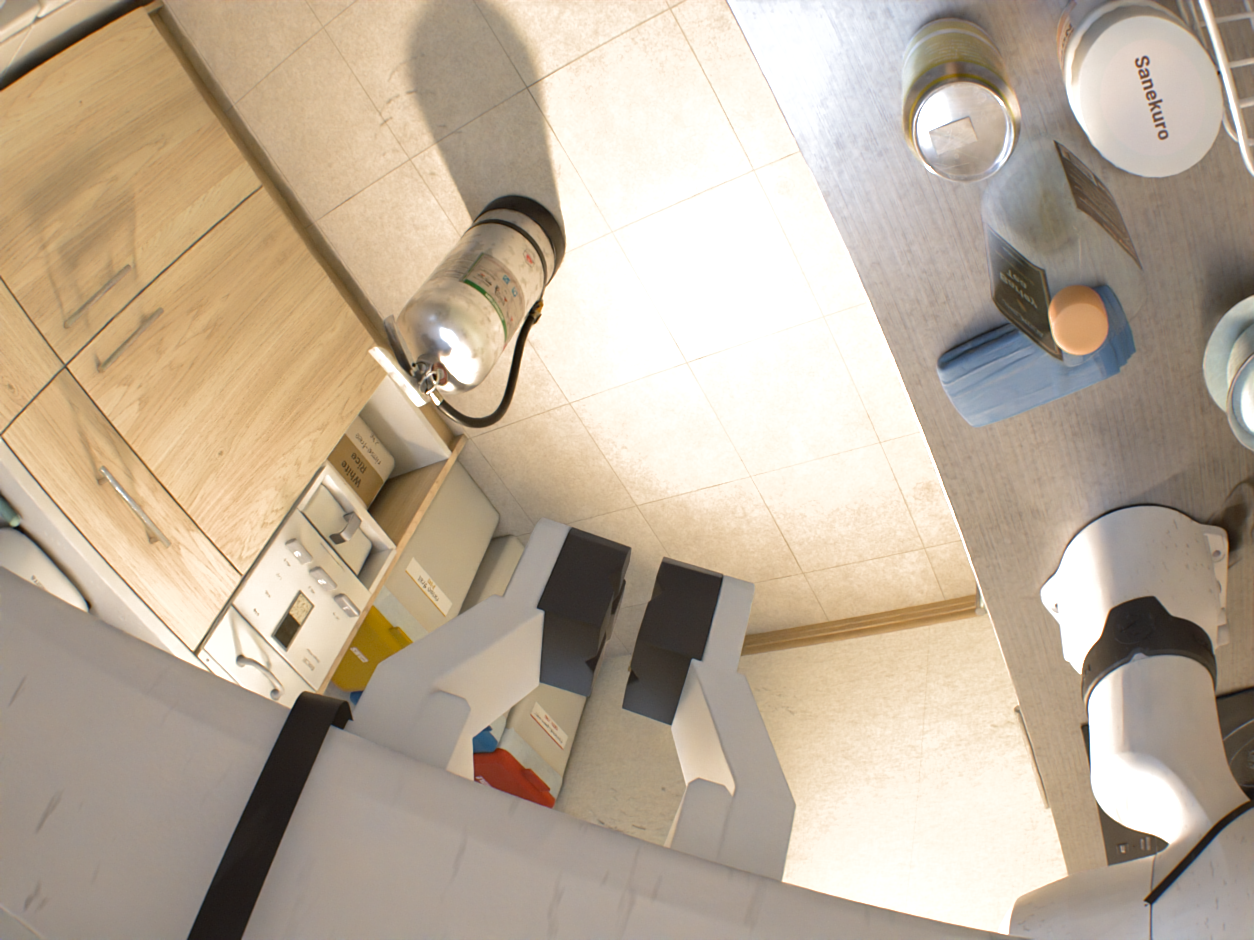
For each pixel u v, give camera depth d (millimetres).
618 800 2092
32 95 1246
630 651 2461
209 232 1558
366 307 1928
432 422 2054
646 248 1635
